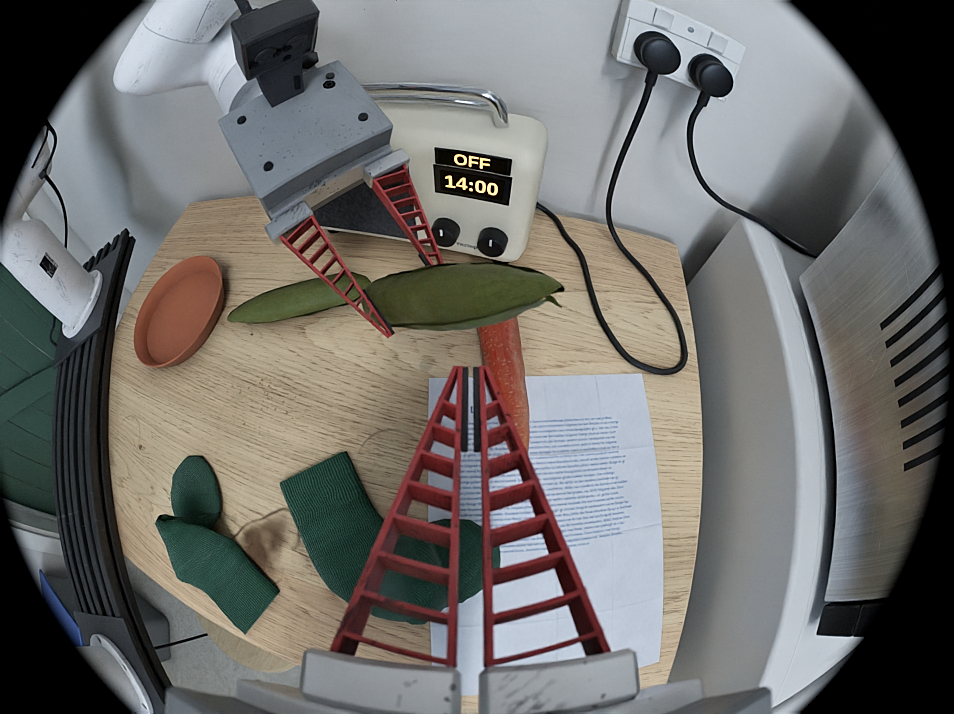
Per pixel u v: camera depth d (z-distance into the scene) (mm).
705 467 324
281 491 281
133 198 451
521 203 283
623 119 290
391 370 331
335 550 254
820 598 127
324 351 338
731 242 317
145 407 306
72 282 266
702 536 291
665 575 249
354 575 246
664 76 207
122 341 343
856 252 149
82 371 279
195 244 411
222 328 350
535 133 254
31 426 465
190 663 632
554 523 72
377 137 179
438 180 280
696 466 291
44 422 541
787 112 185
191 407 309
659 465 293
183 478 268
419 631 235
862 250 141
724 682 147
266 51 105
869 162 149
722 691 141
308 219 187
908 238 77
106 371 313
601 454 298
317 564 248
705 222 378
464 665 221
